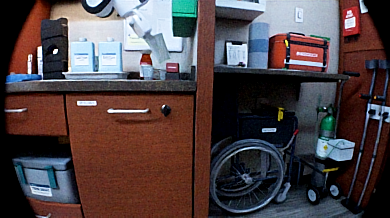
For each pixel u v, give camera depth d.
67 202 0.691
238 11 1.037
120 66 0.656
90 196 0.643
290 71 0.833
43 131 0.577
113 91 0.613
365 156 1.098
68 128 0.603
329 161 1.186
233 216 1.118
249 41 0.911
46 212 0.626
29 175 0.646
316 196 1.161
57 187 0.670
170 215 0.705
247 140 1.047
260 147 1.033
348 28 1.183
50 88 0.543
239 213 1.127
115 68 0.651
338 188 1.201
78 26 1.038
